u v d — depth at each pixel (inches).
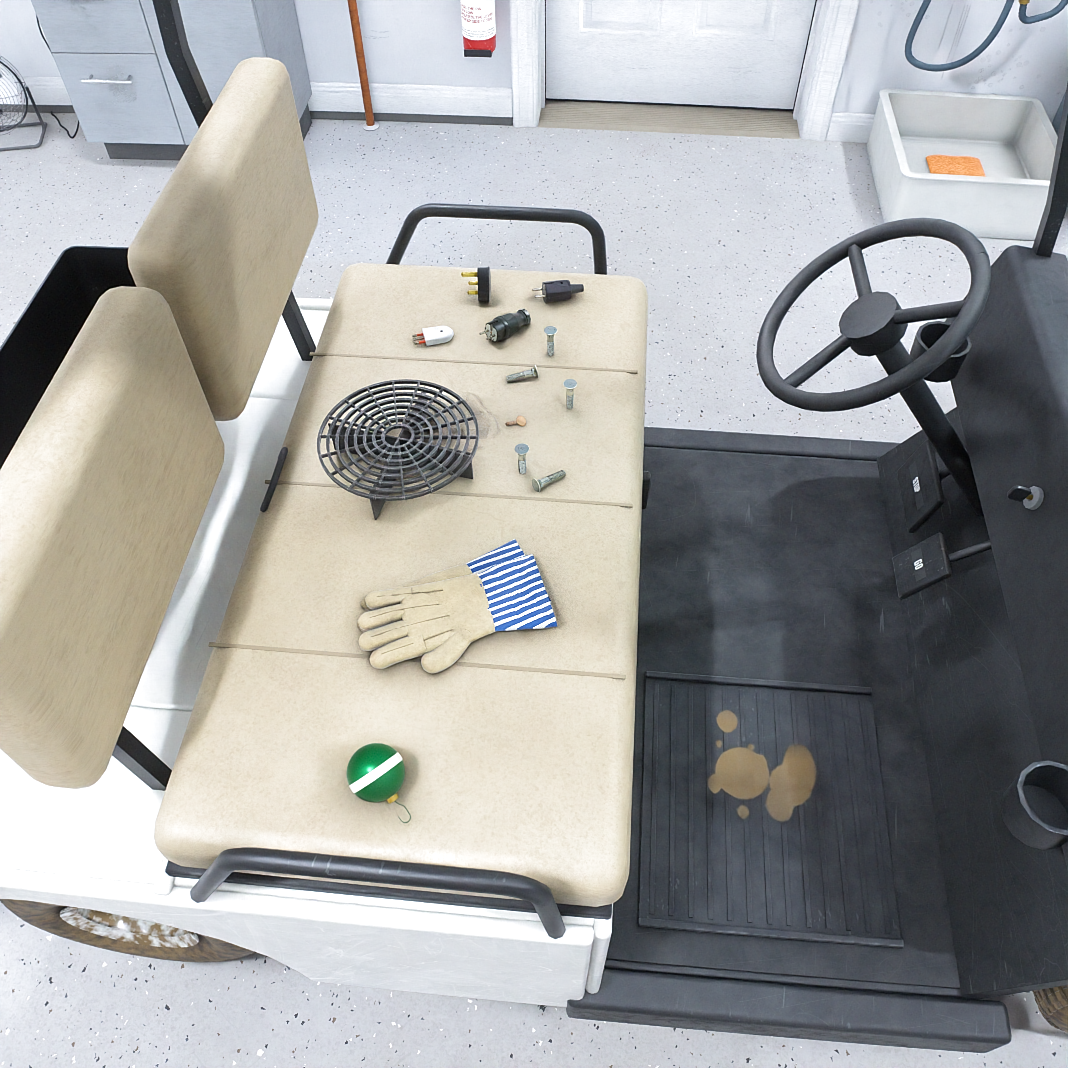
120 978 64.32
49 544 34.40
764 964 54.62
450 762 44.15
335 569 50.91
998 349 60.01
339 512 53.29
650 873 57.66
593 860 41.31
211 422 48.06
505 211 64.40
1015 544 53.92
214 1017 62.82
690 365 100.82
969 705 60.96
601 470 54.98
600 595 49.73
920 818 59.77
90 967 64.75
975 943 53.96
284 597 49.84
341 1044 61.81
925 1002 53.27
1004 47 115.76
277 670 47.19
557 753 44.37
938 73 119.26
